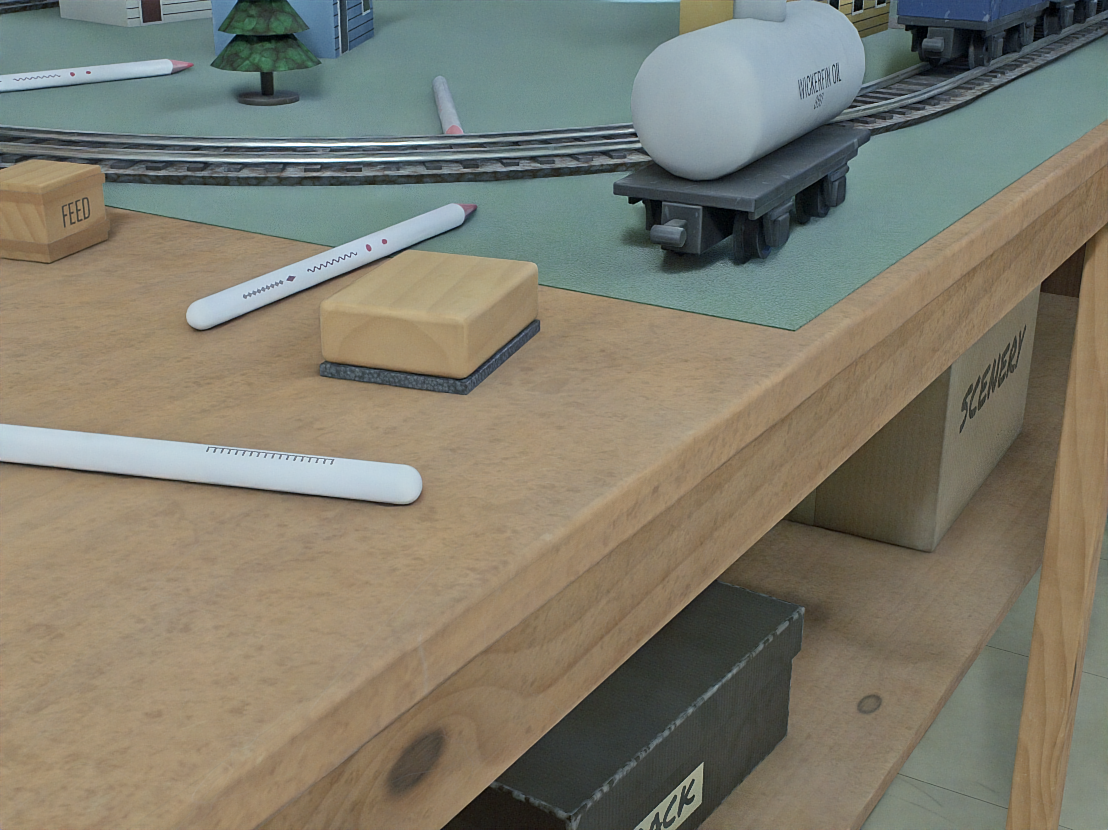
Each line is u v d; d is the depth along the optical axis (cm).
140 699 29.4
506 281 47.2
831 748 122.5
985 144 78.2
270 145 73.0
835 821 113.7
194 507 37.5
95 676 30.2
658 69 53.6
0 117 84.1
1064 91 93.0
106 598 33.2
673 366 47.1
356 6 108.9
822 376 49.8
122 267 57.0
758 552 154.8
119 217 63.9
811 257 58.4
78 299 53.3
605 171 71.6
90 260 57.9
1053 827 131.9
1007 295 85.9
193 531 36.2
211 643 31.4
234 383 45.6
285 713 29.0
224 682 30.0
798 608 119.5
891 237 61.1
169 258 58.2
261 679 30.1
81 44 110.0
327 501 37.8
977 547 156.0
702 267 57.0
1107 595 192.7
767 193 54.1
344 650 31.2
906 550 155.3
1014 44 98.4
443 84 88.6
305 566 34.6
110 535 36.0
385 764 39.6
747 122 52.9
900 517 155.0
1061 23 106.4
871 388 68.1
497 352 47.0
